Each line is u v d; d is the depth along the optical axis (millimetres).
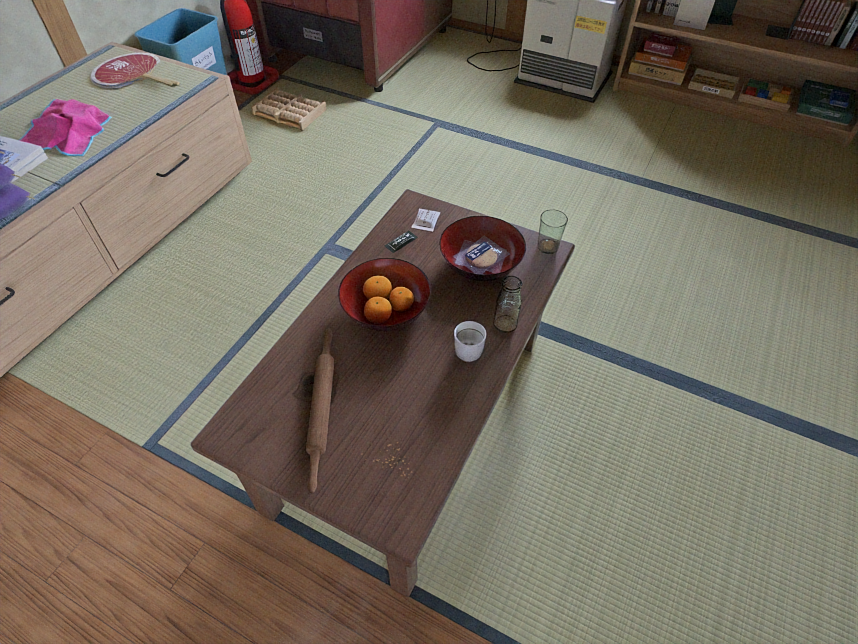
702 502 1499
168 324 1870
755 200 2259
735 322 1875
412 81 2825
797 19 2363
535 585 1372
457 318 1367
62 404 1683
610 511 1484
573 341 1826
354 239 2121
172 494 1512
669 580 1379
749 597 1355
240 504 1495
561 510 1486
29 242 1614
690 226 2165
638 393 1707
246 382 1255
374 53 2572
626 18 2793
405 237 1518
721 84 2661
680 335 1842
